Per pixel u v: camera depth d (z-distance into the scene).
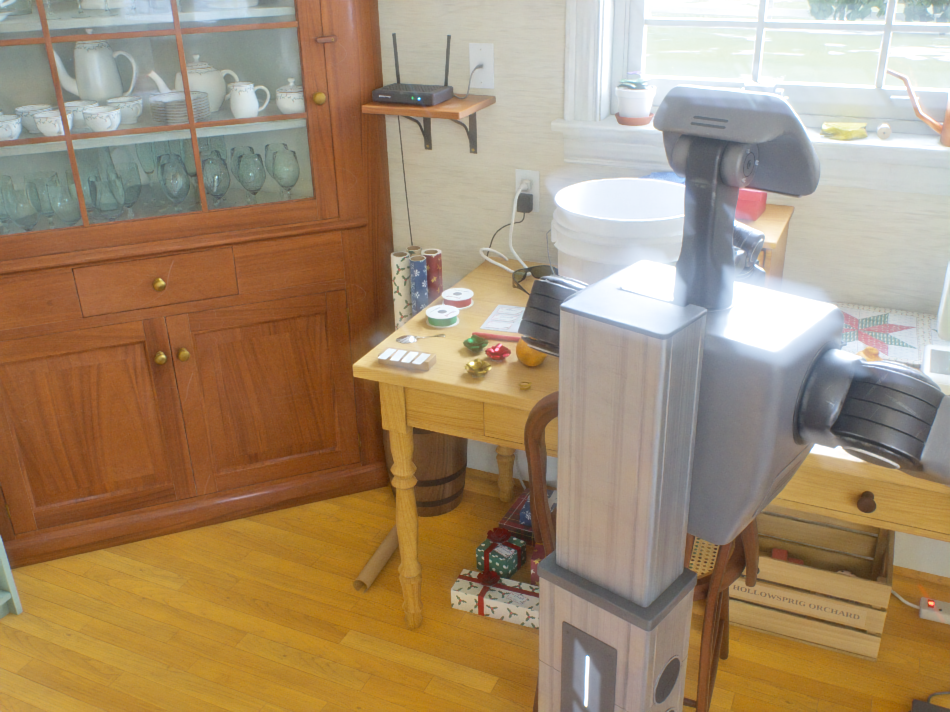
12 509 2.587
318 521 2.811
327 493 2.905
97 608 2.482
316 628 2.392
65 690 2.222
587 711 1.190
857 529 2.437
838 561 2.497
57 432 2.546
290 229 2.536
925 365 1.813
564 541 1.134
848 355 1.059
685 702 1.890
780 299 1.122
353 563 2.626
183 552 2.691
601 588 1.116
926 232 2.176
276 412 2.751
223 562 2.645
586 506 1.089
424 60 2.534
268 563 2.636
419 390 2.050
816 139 2.156
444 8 2.451
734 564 1.878
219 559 2.657
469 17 2.432
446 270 2.776
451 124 2.577
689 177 1.050
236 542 2.727
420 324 2.229
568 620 1.157
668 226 1.777
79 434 2.569
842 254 2.276
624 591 1.095
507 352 2.036
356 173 2.546
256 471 2.805
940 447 1.013
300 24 2.344
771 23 2.217
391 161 2.705
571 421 1.060
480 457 2.986
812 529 2.490
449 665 2.264
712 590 1.783
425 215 2.730
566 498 1.106
